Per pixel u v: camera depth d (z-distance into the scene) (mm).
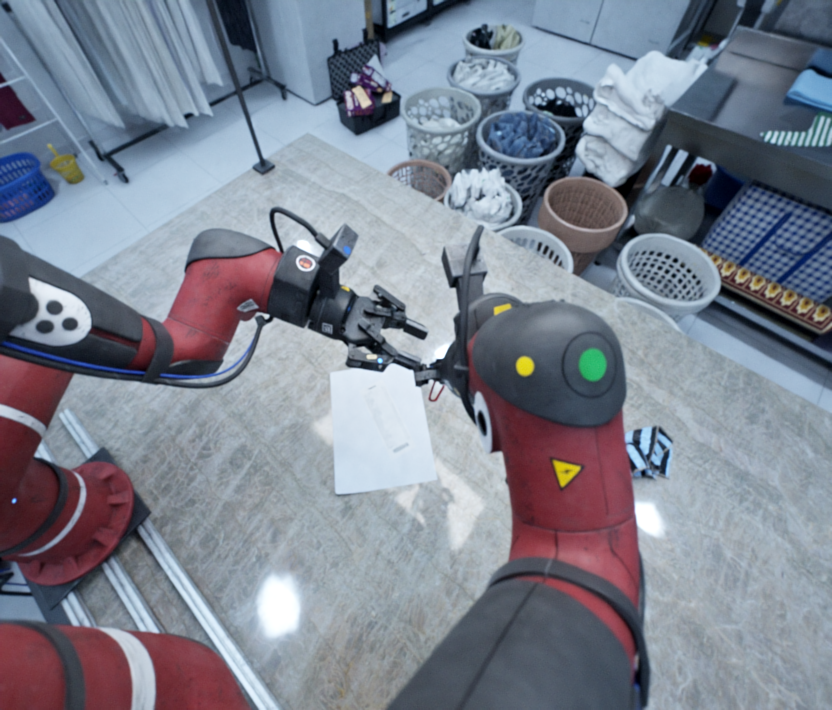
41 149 2877
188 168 2915
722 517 738
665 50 3208
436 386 897
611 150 1983
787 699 600
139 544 737
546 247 2030
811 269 1792
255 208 1246
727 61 1792
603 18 3611
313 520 752
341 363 936
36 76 2660
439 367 456
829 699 599
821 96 1576
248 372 929
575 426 231
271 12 3001
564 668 151
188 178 2849
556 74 3543
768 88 1657
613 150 1977
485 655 151
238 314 517
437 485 781
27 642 193
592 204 2052
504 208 1901
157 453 829
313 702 612
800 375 1894
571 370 226
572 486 235
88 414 881
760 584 680
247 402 887
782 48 1722
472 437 831
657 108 1736
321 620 668
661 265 1897
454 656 155
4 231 2590
